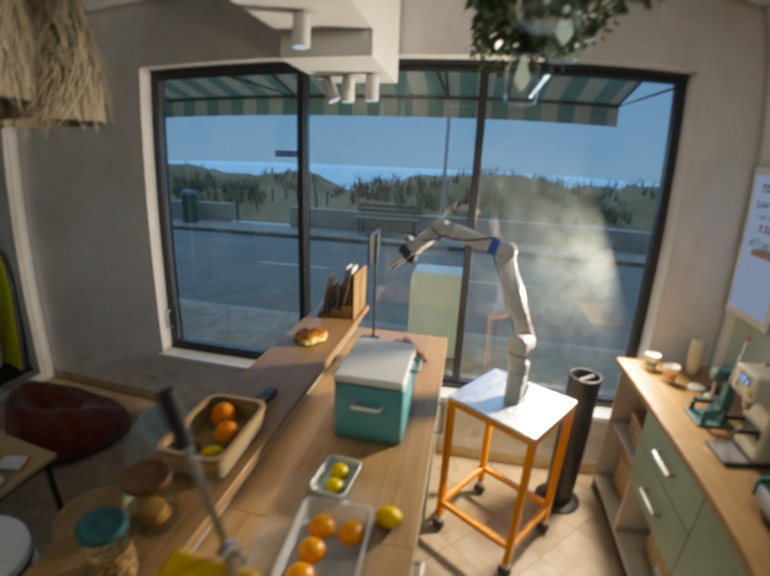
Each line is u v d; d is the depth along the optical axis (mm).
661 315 2277
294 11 1470
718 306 2192
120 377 3278
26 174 2957
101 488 1384
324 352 1857
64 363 3397
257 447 1218
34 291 3214
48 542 1869
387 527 1118
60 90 1213
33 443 2316
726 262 2123
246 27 2328
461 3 2070
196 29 2389
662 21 1884
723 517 1141
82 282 3101
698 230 2115
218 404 1295
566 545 2089
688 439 1537
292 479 1303
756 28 1766
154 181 2825
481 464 2405
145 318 3051
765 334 1813
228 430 1176
